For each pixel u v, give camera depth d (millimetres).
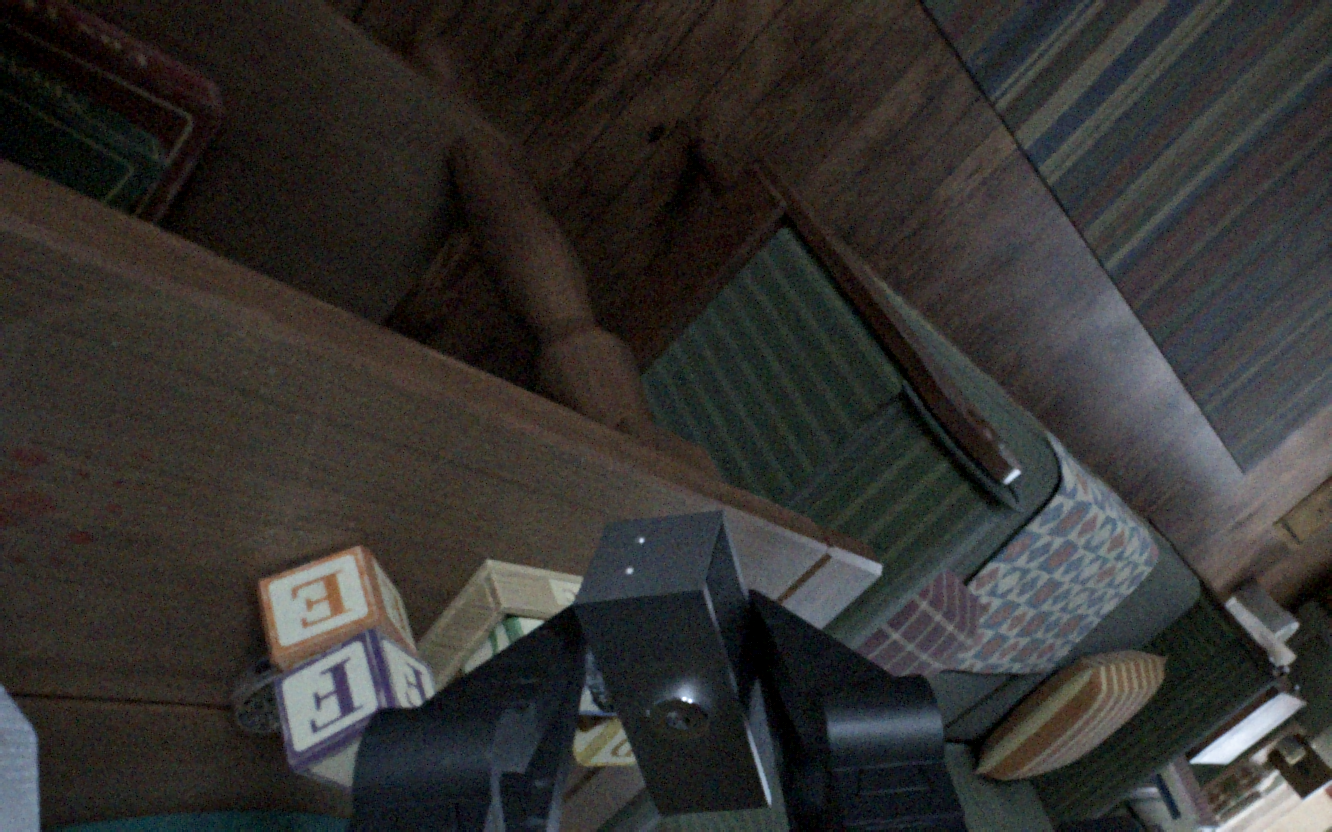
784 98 1199
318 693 348
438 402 353
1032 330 1852
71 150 629
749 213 1008
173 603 359
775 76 1170
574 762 613
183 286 280
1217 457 2809
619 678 190
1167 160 1665
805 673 176
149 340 284
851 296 915
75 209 267
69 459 299
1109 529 1619
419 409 351
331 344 317
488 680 169
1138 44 1427
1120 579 1809
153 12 671
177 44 690
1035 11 1288
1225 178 1791
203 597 364
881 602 858
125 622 355
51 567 323
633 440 595
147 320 279
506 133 867
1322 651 4782
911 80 1276
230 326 293
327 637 357
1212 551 3448
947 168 1427
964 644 1311
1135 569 1825
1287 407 2783
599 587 183
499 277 735
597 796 666
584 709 475
